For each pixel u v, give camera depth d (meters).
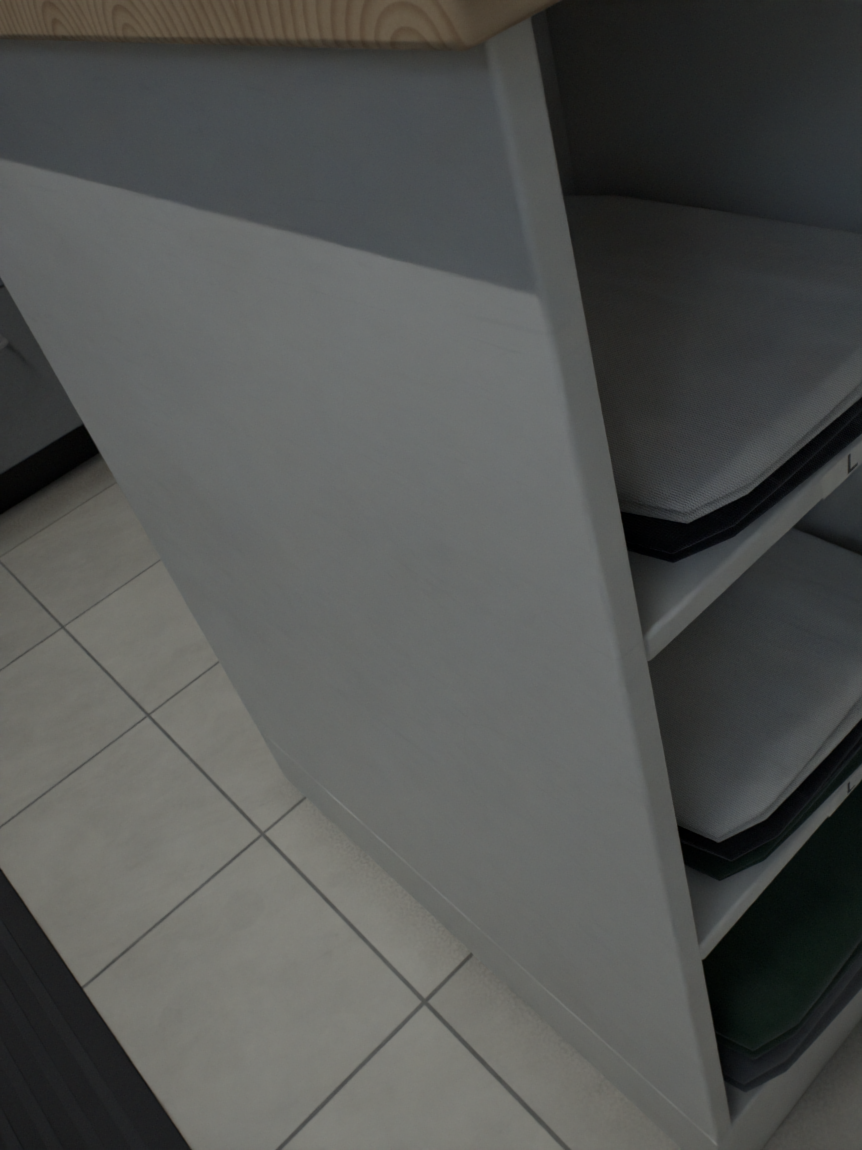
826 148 0.581
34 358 1.797
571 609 0.423
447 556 0.487
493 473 0.405
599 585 0.395
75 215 0.601
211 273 0.499
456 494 0.441
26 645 1.606
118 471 0.933
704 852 0.615
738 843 0.588
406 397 0.422
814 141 0.584
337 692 0.805
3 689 1.537
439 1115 0.914
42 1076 1.036
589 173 0.731
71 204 0.595
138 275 0.580
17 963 1.147
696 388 0.478
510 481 0.398
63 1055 1.048
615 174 0.713
